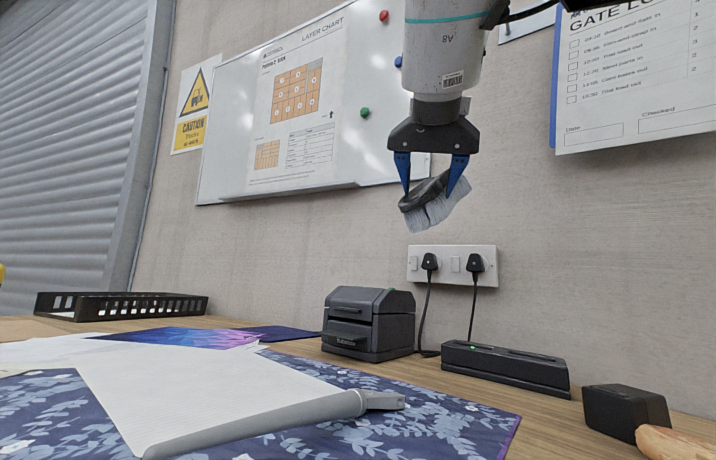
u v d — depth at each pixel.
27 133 2.450
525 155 0.727
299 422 0.266
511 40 0.792
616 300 0.609
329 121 1.045
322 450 0.272
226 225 1.252
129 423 0.306
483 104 0.797
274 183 1.133
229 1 1.498
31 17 2.718
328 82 1.077
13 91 2.737
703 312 0.561
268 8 1.338
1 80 2.922
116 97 1.851
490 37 0.821
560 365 0.516
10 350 0.574
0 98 2.892
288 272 1.038
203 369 0.473
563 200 0.675
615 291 0.612
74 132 2.074
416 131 0.465
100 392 0.380
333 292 0.685
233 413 0.331
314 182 1.033
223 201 1.267
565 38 0.688
